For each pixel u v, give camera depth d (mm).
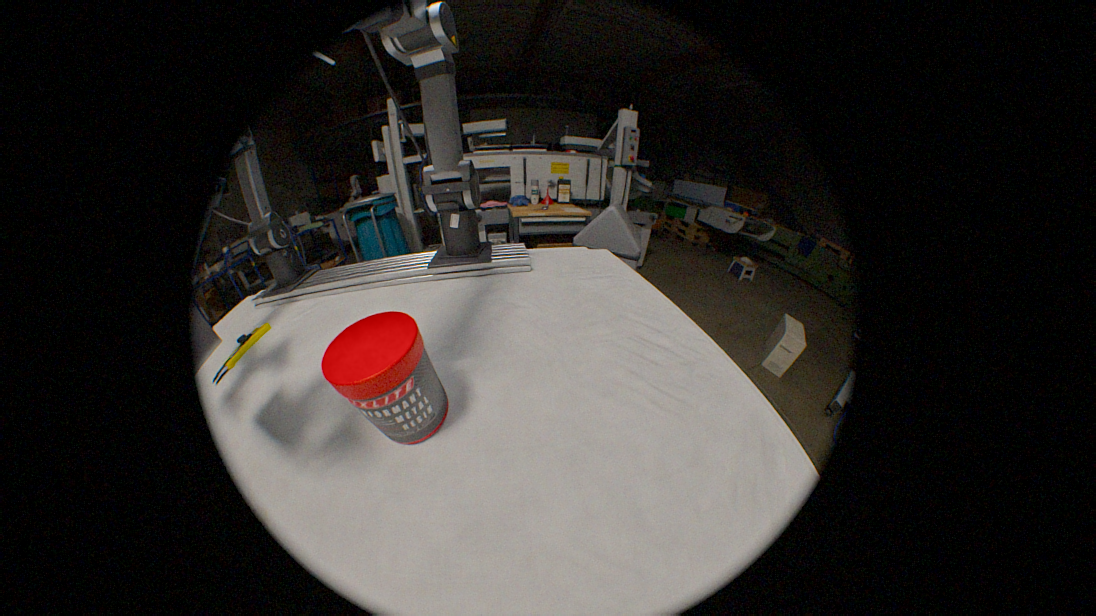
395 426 134
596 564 86
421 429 151
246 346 227
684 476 125
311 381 199
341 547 77
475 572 83
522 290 369
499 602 68
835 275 1744
